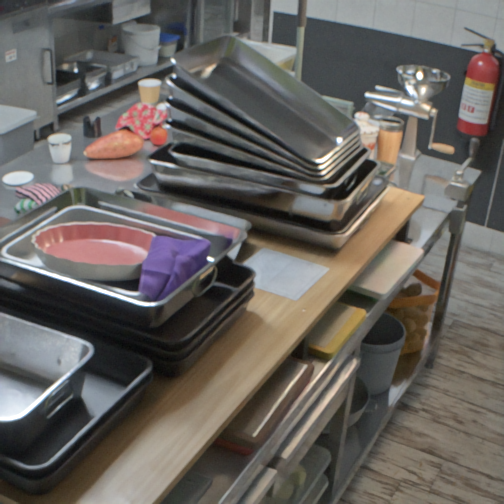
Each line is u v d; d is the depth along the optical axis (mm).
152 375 1466
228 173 1937
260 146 1860
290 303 1775
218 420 1468
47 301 1553
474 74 3502
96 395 1460
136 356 1467
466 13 3482
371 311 2034
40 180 2521
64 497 1304
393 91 2782
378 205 2163
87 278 1511
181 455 1394
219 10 6271
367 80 3915
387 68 3828
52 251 1610
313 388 1801
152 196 2026
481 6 3430
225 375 1568
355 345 2066
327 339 1887
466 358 3420
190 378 1554
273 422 1624
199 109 1864
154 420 1457
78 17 5143
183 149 1964
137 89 5864
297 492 2281
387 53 3779
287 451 1779
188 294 1536
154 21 6048
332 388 1955
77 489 1319
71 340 1415
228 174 1939
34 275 1519
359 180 2108
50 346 1442
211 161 1922
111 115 3007
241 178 1933
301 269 1889
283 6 3854
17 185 2488
